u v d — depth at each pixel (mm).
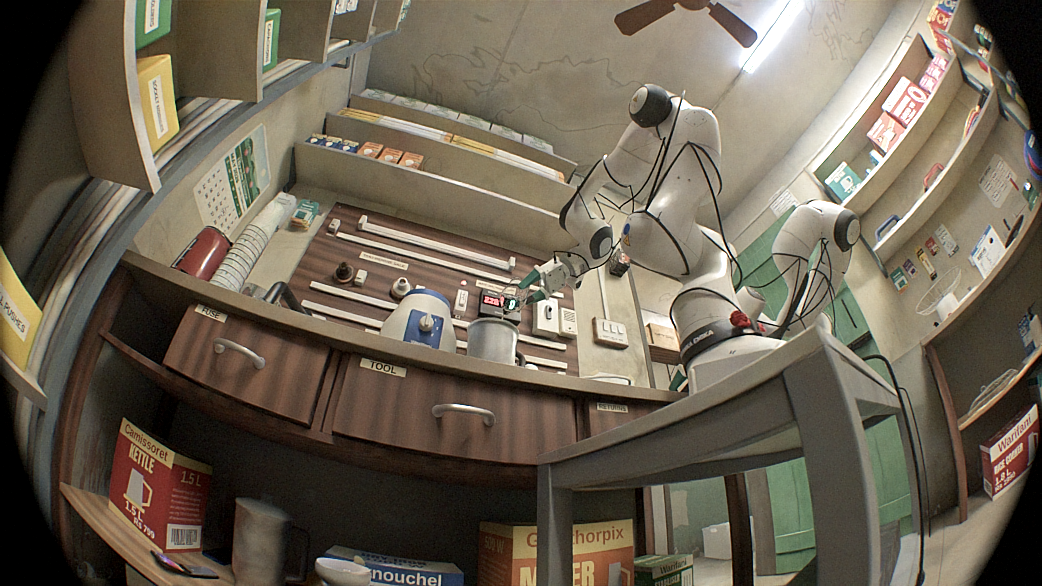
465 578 659
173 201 488
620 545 562
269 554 326
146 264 337
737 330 368
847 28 884
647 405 677
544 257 1530
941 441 469
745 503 618
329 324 483
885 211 1035
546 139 1967
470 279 1254
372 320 980
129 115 143
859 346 990
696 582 1248
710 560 1691
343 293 986
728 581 1091
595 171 833
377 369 497
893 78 710
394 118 1419
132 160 195
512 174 1537
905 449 395
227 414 423
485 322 679
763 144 1803
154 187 247
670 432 234
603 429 600
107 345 286
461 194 1285
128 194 259
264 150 884
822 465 112
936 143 596
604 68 1564
